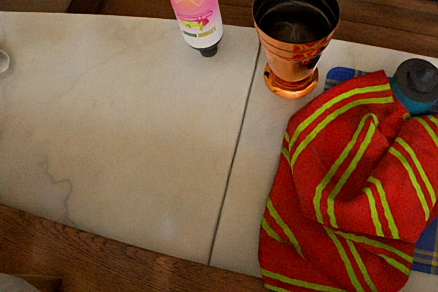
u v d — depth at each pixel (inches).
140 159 17.65
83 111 19.05
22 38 21.74
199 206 16.49
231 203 16.35
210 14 15.39
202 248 15.82
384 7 60.60
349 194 15.16
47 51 20.97
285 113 17.49
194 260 15.69
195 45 17.22
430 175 14.47
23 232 16.64
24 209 17.56
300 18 15.88
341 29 59.99
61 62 20.48
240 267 15.34
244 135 17.37
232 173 16.83
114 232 16.56
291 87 17.29
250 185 16.52
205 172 17.00
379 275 14.24
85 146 18.30
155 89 18.89
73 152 18.28
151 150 17.73
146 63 19.55
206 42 16.96
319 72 18.01
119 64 19.79
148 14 66.51
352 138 15.89
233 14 63.83
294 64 14.64
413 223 13.91
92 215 16.98
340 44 18.43
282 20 16.06
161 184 17.07
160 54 19.63
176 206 16.62
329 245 14.57
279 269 14.81
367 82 16.63
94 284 15.37
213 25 16.15
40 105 19.63
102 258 15.73
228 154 17.15
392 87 16.17
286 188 15.81
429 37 57.43
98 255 15.80
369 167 15.46
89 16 21.45
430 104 15.27
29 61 20.93
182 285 14.92
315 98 16.54
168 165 17.35
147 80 19.15
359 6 61.26
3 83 20.66
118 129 18.38
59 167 18.10
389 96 16.32
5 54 20.59
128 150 17.90
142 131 18.15
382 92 16.53
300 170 14.94
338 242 14.72
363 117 15.60
